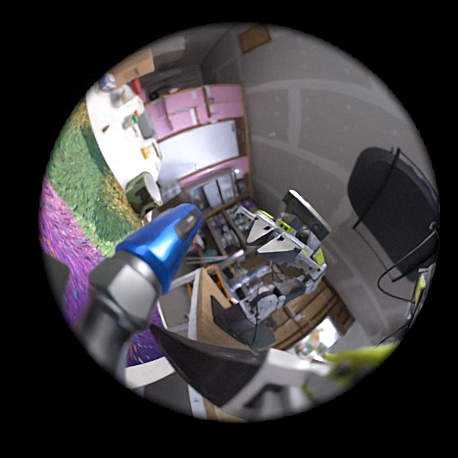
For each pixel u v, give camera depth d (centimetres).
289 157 179.6
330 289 198.3
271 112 143.2
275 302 29.6
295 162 174.1
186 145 193.3
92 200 7.1
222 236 301.3
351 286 139.3
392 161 20.6
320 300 191.4
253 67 76.5
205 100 134.3
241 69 93.0
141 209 21.2
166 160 191.5
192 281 155.1
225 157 259.9
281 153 190.7
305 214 20.8
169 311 84.5
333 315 150.7
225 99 151.1
